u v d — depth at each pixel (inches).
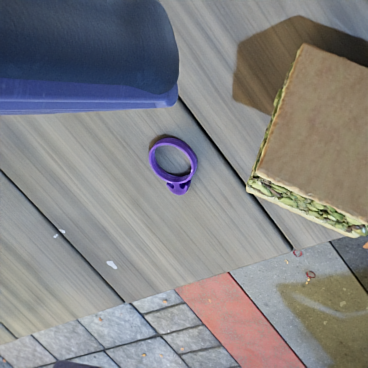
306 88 7.69
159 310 67.29
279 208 10.76
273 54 8.90
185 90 9.91
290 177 7.22
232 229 11.57
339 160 7.32
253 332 62.71
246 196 10.89
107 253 13.62
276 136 7.43
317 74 7.77
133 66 2.27
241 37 8.92
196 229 11.97
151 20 2.40
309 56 7.87
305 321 58.43
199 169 10.91
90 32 2.02
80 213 13.06
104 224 12.99
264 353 64.27
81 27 1.98
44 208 13.44
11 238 14.69
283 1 8.34
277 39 8.73
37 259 14.85
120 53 2.18
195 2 8.85
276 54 8.88
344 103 7.61
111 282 14.28
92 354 79.18
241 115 9.80
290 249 11.35
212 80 9.59
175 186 11.13
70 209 13.11
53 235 13.96
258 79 9.26
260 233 11.35
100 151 11.60
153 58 2.38
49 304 16.00
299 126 7.48
